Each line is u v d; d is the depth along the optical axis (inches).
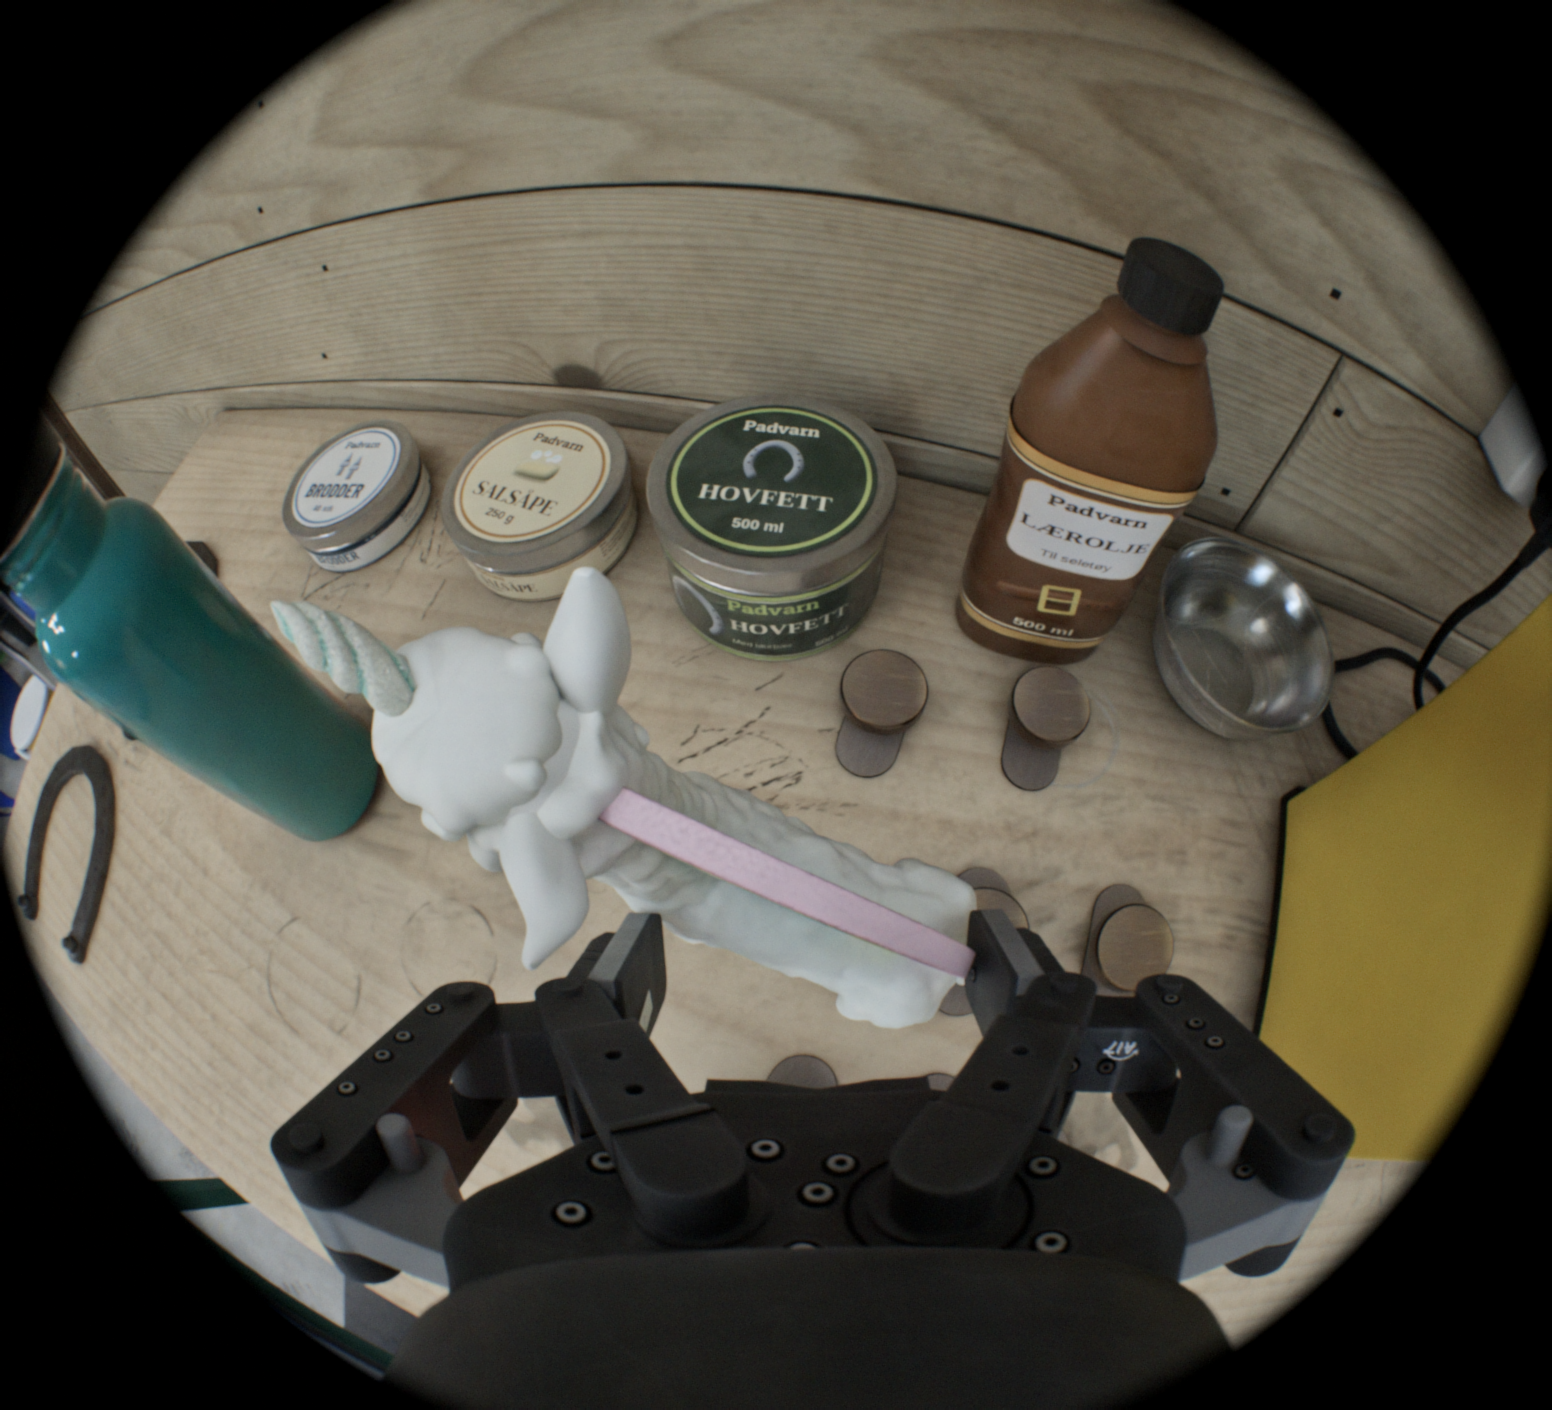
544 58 7.96
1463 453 8.74
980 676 13.55
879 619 14.13
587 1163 2.74
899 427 14.73
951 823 12.31
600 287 13.01
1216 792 12.35
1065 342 8.13
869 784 12.66
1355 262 7.09
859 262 11.25
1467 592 11.52
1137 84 6.36
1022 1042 3.40
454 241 12.19
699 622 13.40
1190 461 8.30
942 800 12.50
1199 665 13.46
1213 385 10.88
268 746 9.19
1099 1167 2.53
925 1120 2.68
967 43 6.74
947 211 9.94
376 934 11.41
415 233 11.99
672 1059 10.60
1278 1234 2.05
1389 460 10.09
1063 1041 3.35
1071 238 9.45
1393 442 9.69
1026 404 8.84
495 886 11.89
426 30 7.06
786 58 7.70
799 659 13.77
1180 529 14.50
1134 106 6.75
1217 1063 3.08
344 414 17.90
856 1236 2.29
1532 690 4.88
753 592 11.68
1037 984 4.41
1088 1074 4.08
